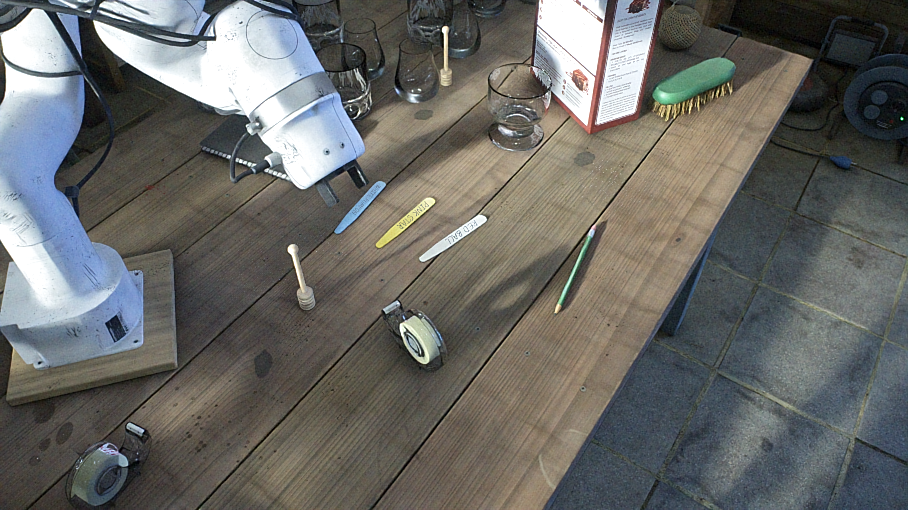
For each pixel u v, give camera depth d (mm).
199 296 923
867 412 1699
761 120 1182
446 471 756
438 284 936
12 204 682
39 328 782
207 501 733
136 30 538
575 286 933
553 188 1065
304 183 594
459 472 756
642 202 1044
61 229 740
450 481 749
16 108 706
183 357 857
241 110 630
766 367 1793
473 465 761
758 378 1771
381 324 891
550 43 1171
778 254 2061
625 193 1057
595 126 1147
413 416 802
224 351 863
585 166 1099
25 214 697
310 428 791
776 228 2135
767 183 2276
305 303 897
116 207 1041
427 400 816
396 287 933
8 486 742
